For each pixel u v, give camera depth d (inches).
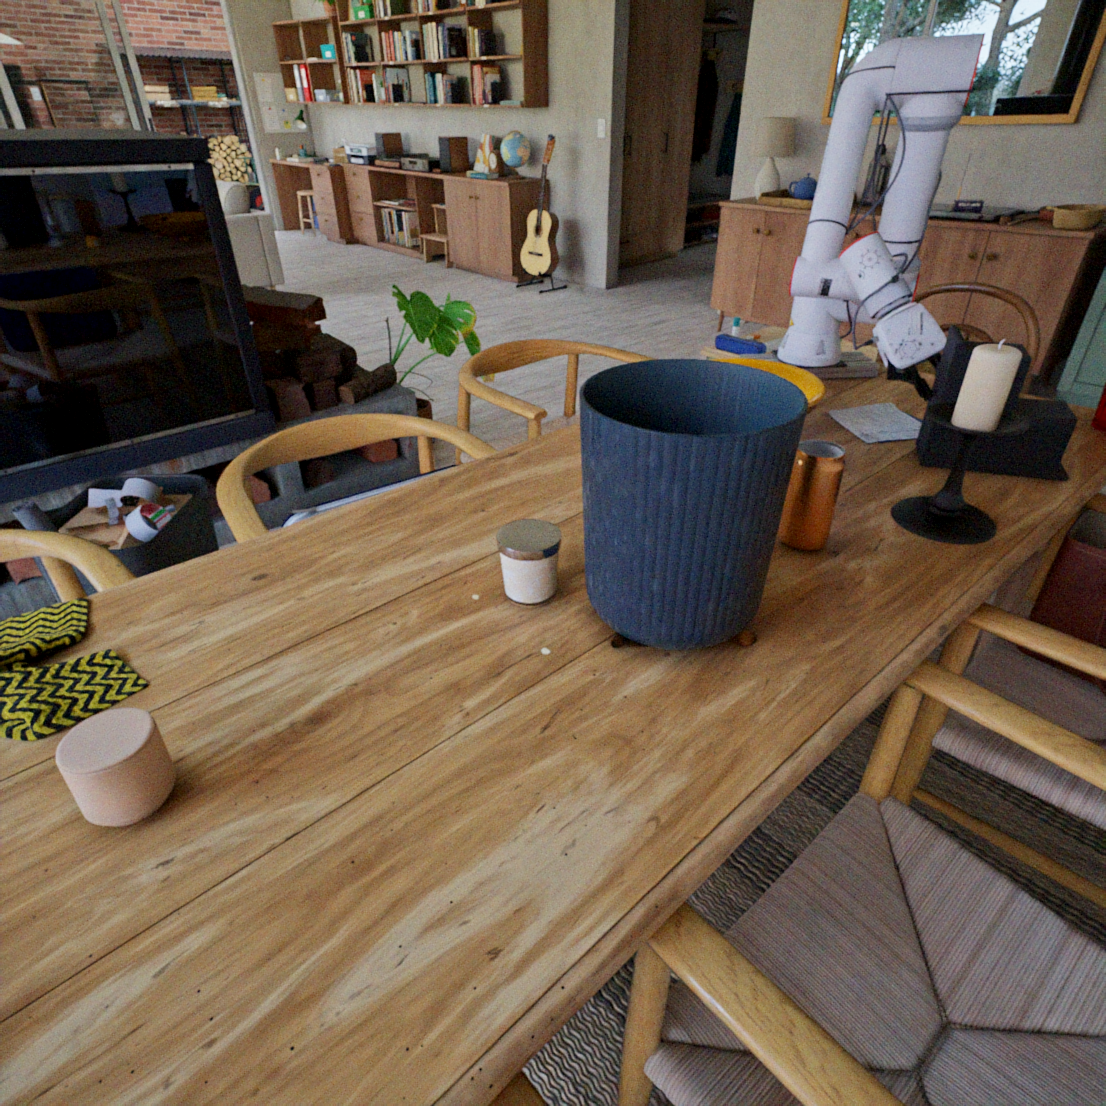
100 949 23.66
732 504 29.75
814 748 30.61
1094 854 60.01
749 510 30.30
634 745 30.56
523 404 72.00
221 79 438.17
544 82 225.39
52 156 73.88
